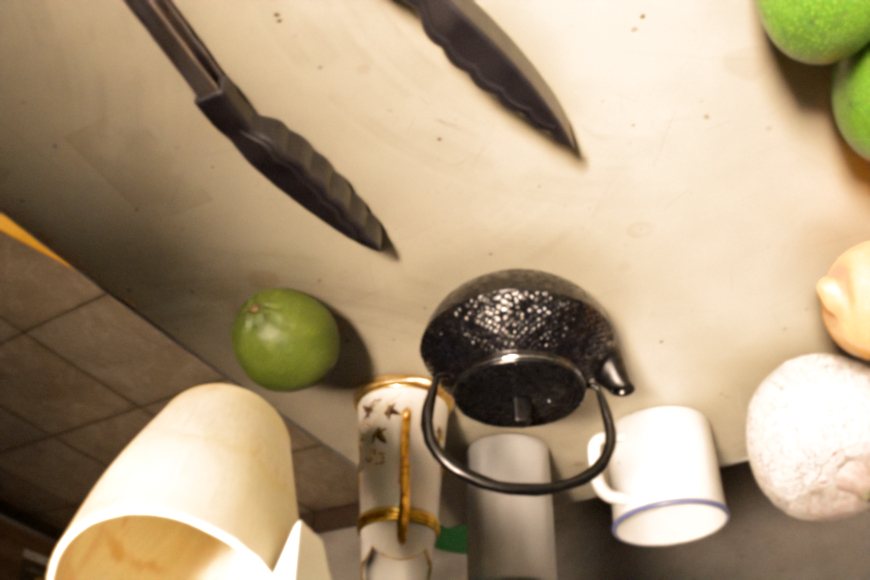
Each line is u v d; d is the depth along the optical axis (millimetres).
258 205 442
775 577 1799
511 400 468
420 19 327
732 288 491
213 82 356
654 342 539
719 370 566
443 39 330
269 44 358
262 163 388
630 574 2003
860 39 280
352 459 686
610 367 480
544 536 594
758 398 542
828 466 485
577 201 434
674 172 415
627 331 529
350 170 420
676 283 488
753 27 342
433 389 467
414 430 554
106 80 374
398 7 342
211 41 357
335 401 609
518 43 356
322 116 392
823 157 402
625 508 577
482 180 424
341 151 410
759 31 344
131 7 325
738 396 595
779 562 1814
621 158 409
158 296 510
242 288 501
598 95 377
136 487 224
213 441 263
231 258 478
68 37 353
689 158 407
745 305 504
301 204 410
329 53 362
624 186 424
